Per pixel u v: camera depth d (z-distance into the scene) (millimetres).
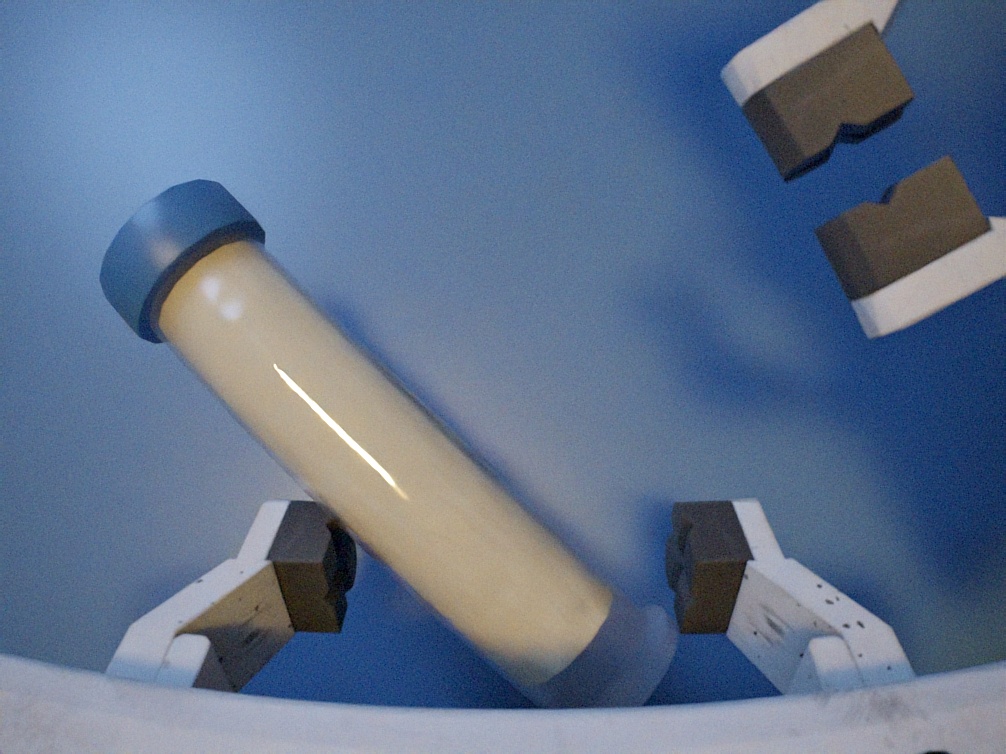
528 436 175
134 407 173
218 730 63
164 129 193
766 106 69
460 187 191
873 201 195
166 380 175
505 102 198
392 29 204
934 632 165
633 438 176
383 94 198
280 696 158
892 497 174
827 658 77
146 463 170
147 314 103
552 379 179
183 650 81
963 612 167
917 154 201
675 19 208
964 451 178
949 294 63
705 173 195
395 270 185
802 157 68
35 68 199
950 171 61
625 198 192
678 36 207
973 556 170
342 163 192
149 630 83
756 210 193
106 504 167
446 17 205
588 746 62
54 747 58
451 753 61
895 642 78
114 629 159
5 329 177
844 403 180
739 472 175
